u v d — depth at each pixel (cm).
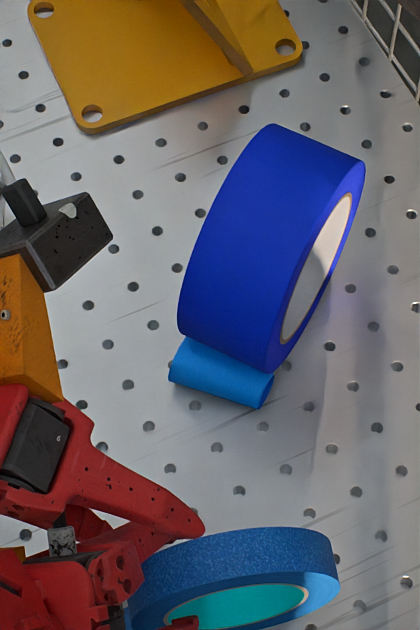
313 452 71.6
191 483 70.8
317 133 80.4
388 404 72.8
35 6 83.7
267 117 80.8
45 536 69.5
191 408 73.6
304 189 65.0
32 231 55.6
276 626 67.5
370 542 69.5
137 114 80.2
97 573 54.8
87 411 72.5
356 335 74.6
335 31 83.7
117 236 77.2
